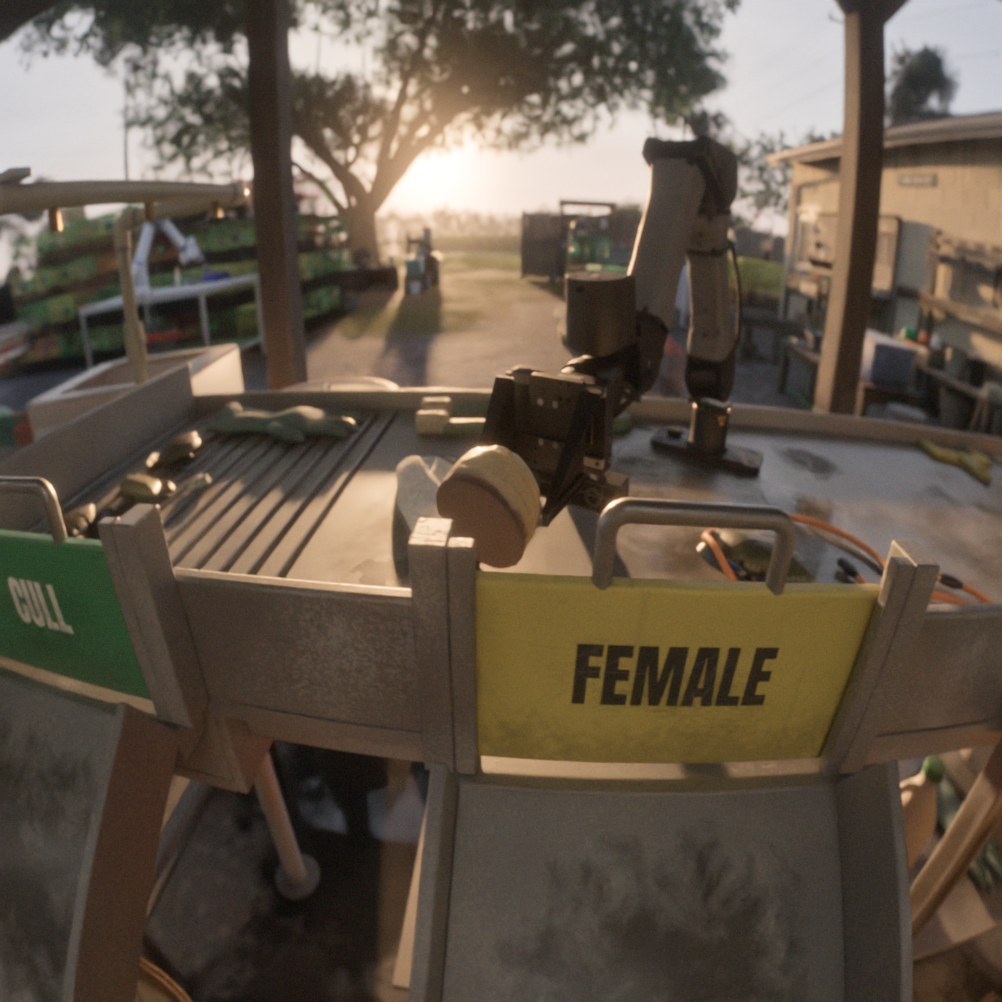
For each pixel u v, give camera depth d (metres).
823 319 4.563
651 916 0.289
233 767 0.421
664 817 0.318
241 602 0.349
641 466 0.785
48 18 4.073
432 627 0.299
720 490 0.714
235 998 0.855
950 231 4.291
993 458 0.854
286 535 0.619
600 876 0.305
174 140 8.640
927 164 4.490
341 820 1.254
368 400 1.025
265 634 0.357
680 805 0.321
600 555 0.287
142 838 0.311
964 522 0.623
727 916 0.283
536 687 0.325
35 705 0.374
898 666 0.277
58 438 0.681
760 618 0.290
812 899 0.279
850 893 0.269
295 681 0.370
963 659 0.303
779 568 0.278
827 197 7.035
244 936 0.976
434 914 0.250
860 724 0.297
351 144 14.969
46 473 0.660
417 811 1.286
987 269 3.640
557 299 10.708
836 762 0.310
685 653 0.304
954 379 4.026
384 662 0.352
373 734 0.380
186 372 1.020
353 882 1.112
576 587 0.296
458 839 0.323
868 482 0.743
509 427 0.476
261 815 1.247
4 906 0.288
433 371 5.235
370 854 1.177
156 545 0.325
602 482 0.489
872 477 0.761
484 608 0.307
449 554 0.280
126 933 0.278
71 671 0.388
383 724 0.375
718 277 0.651
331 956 0.960
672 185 0.538
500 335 6.943
